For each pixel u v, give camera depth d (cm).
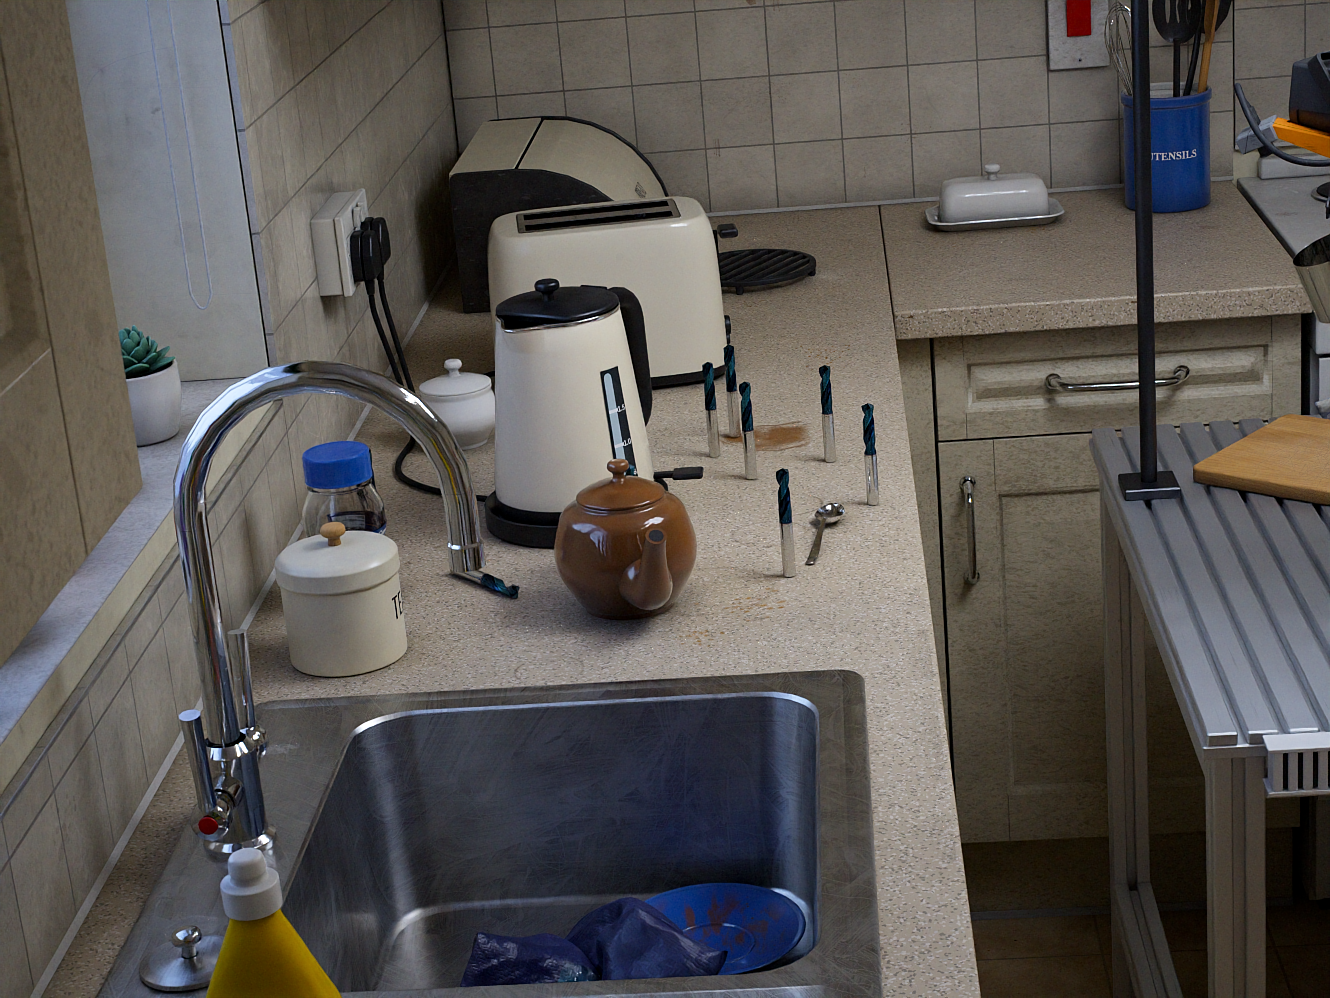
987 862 341.1
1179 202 341.5
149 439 221.4
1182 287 304.6
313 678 208.9
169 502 205.8
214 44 230.5
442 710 199.9
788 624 211.4
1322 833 328.2
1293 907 339.9
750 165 361.9
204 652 173.9
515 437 234.0
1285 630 229.8
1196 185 341.6
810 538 231.1
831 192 362.6
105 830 178.2
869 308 307.6
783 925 193.6
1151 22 351.9
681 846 201.6
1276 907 340.3
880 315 304.0
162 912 170.6
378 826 199.9
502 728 199.8
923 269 323.9
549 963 186.0
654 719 198.8
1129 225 337.4
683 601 218.6
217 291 238.4
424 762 201.0
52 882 166.1
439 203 344.1
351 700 202.8
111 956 165.7
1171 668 228.1
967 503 313.1
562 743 199.8
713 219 362.6
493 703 200.1
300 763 192.1
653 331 279.0
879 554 225.5
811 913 197.6
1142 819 301.8
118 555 194.2
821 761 184.6
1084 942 335.7
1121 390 306.4
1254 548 250.2
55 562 74.8
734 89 358.4
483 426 264.6
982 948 336.5
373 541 210.5
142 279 238.5
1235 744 210.4
